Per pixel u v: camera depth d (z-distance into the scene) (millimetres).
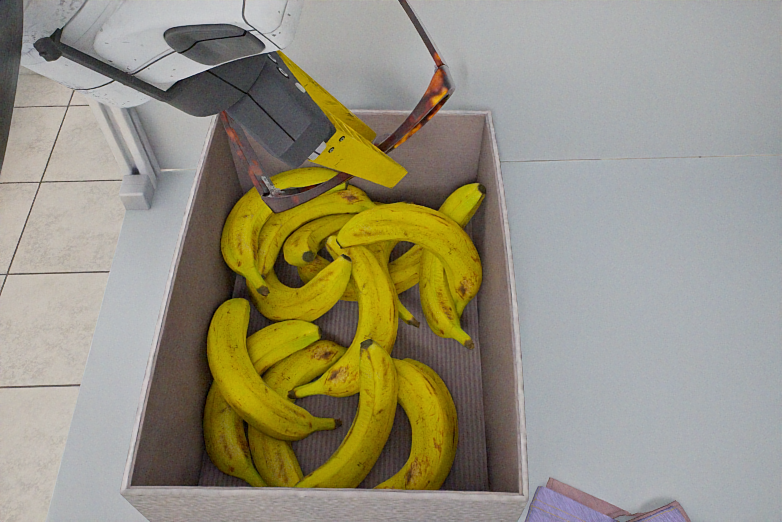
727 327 652
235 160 666
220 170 622
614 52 659
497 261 550
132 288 681
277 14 215
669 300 670
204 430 568
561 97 704
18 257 1676
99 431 594
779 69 682
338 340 639
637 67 674
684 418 599
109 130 682
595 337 646
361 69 666
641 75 683
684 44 653
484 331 606
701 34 644
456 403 602
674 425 595
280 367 592
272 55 318
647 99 709
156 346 475
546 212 736
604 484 566
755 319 657
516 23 628
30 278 1640
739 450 582
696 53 663
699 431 592
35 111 1982
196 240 558
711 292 675
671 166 774
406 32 633
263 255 633
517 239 715
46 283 1631
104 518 552
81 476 571
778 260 698
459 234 599
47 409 1444
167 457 489
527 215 734
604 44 651
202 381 573
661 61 669
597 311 663
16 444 1400
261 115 296
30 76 2073
